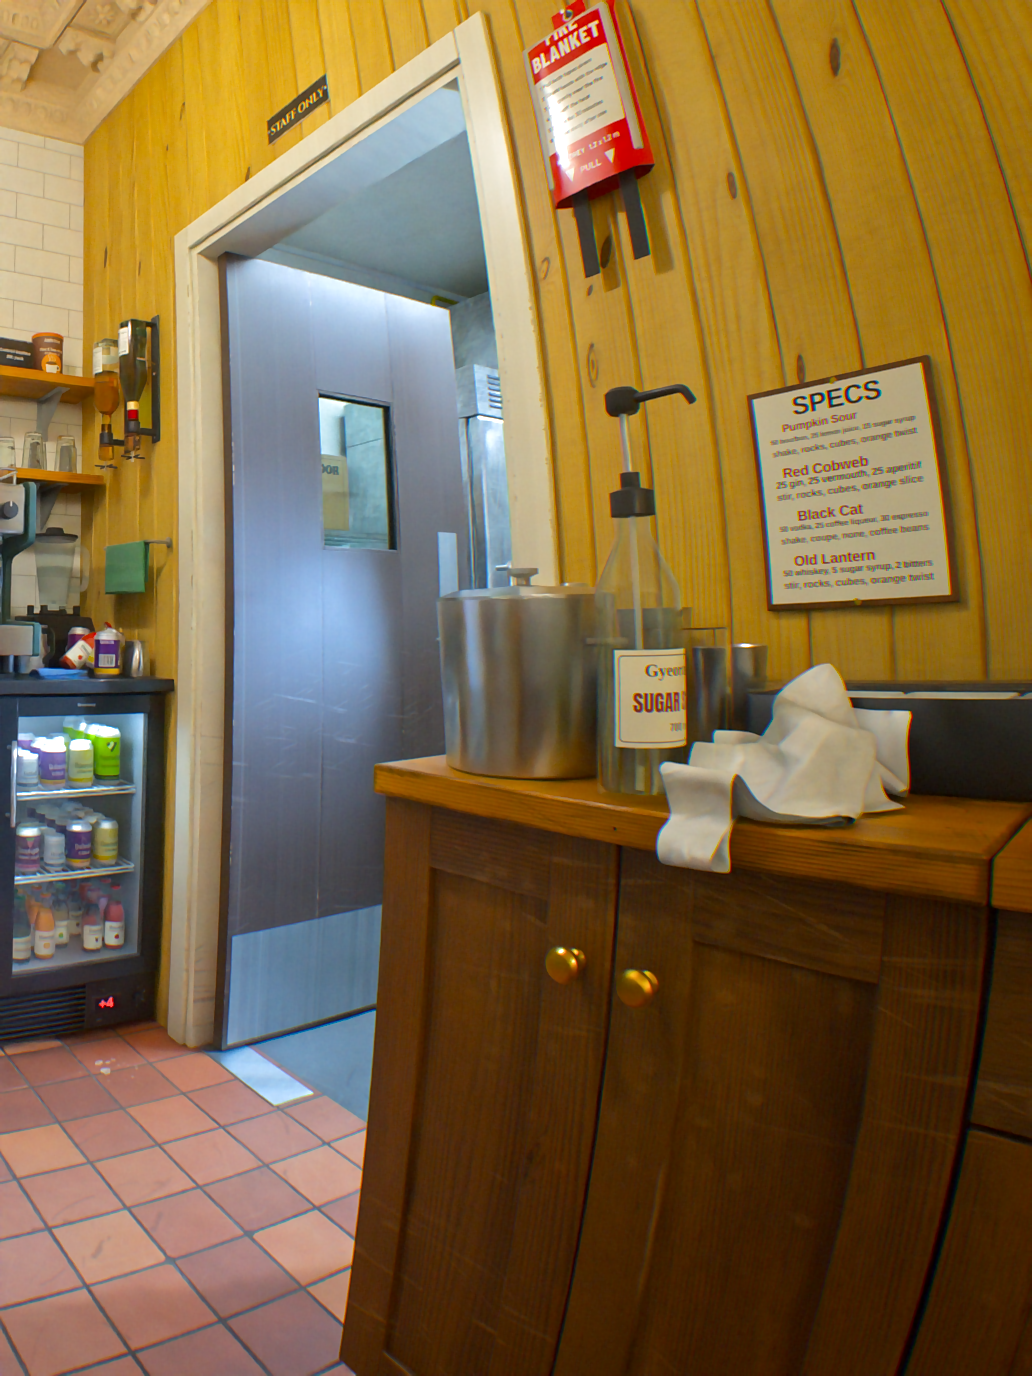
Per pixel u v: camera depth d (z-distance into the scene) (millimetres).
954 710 501
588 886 647
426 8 1391
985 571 602
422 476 2258
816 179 777
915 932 395
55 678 1974
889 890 407
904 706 541
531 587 789
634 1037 574
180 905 1916
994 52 573
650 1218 512
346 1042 1805
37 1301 1001
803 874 465
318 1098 1562
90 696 2010
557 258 1139
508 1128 672
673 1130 525
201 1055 1785
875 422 713
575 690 750
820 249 777
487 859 756
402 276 3413
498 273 1228
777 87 813
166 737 2089
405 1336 710
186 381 2116
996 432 599
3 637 1922
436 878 820
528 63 1140
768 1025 480
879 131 701
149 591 2238
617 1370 486
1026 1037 311
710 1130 497
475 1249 666
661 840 552
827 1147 411
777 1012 476
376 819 2043
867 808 493
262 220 1932
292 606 2026
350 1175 1282
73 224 2840
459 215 2839
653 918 584
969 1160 317
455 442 2331
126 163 2562
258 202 1888
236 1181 1293
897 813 477
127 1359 883
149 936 1978
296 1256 1078
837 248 760
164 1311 975
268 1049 1798
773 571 815
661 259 978
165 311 2272
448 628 852
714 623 885
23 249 2752
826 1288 368
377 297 2292
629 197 1000
